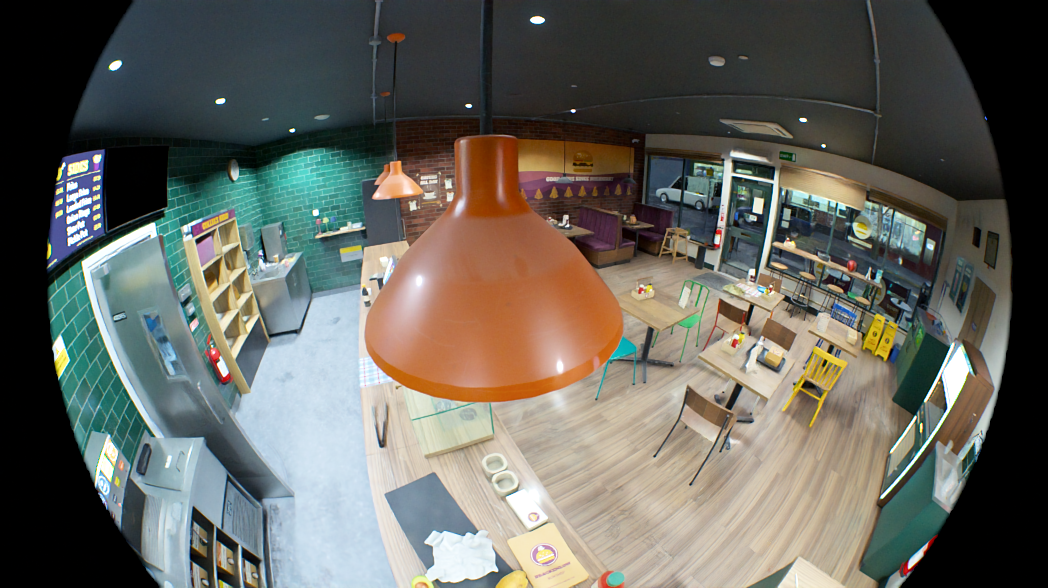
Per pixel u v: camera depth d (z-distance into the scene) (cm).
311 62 122.7
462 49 159.6
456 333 22.5
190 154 149.0
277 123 244.6
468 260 24.7
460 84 253.1
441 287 23.9
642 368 304.7
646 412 250.8
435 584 61.1
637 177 733.5
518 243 26.1
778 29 71.4
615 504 167.2
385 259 349.0
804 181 363.8
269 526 105.6
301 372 280.3
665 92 249.7
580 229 591.1
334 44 110.0
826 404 203.7
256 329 291.1
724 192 530.2
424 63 178.3
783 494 134.6
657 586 101.7
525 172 587.0
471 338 22.4
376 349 24.6
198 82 68.0
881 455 106.3
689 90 224.7
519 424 244.9
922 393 105.2
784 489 138.4
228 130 186.4
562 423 245.4
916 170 121.6
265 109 177.9
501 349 22.3
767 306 277.2
